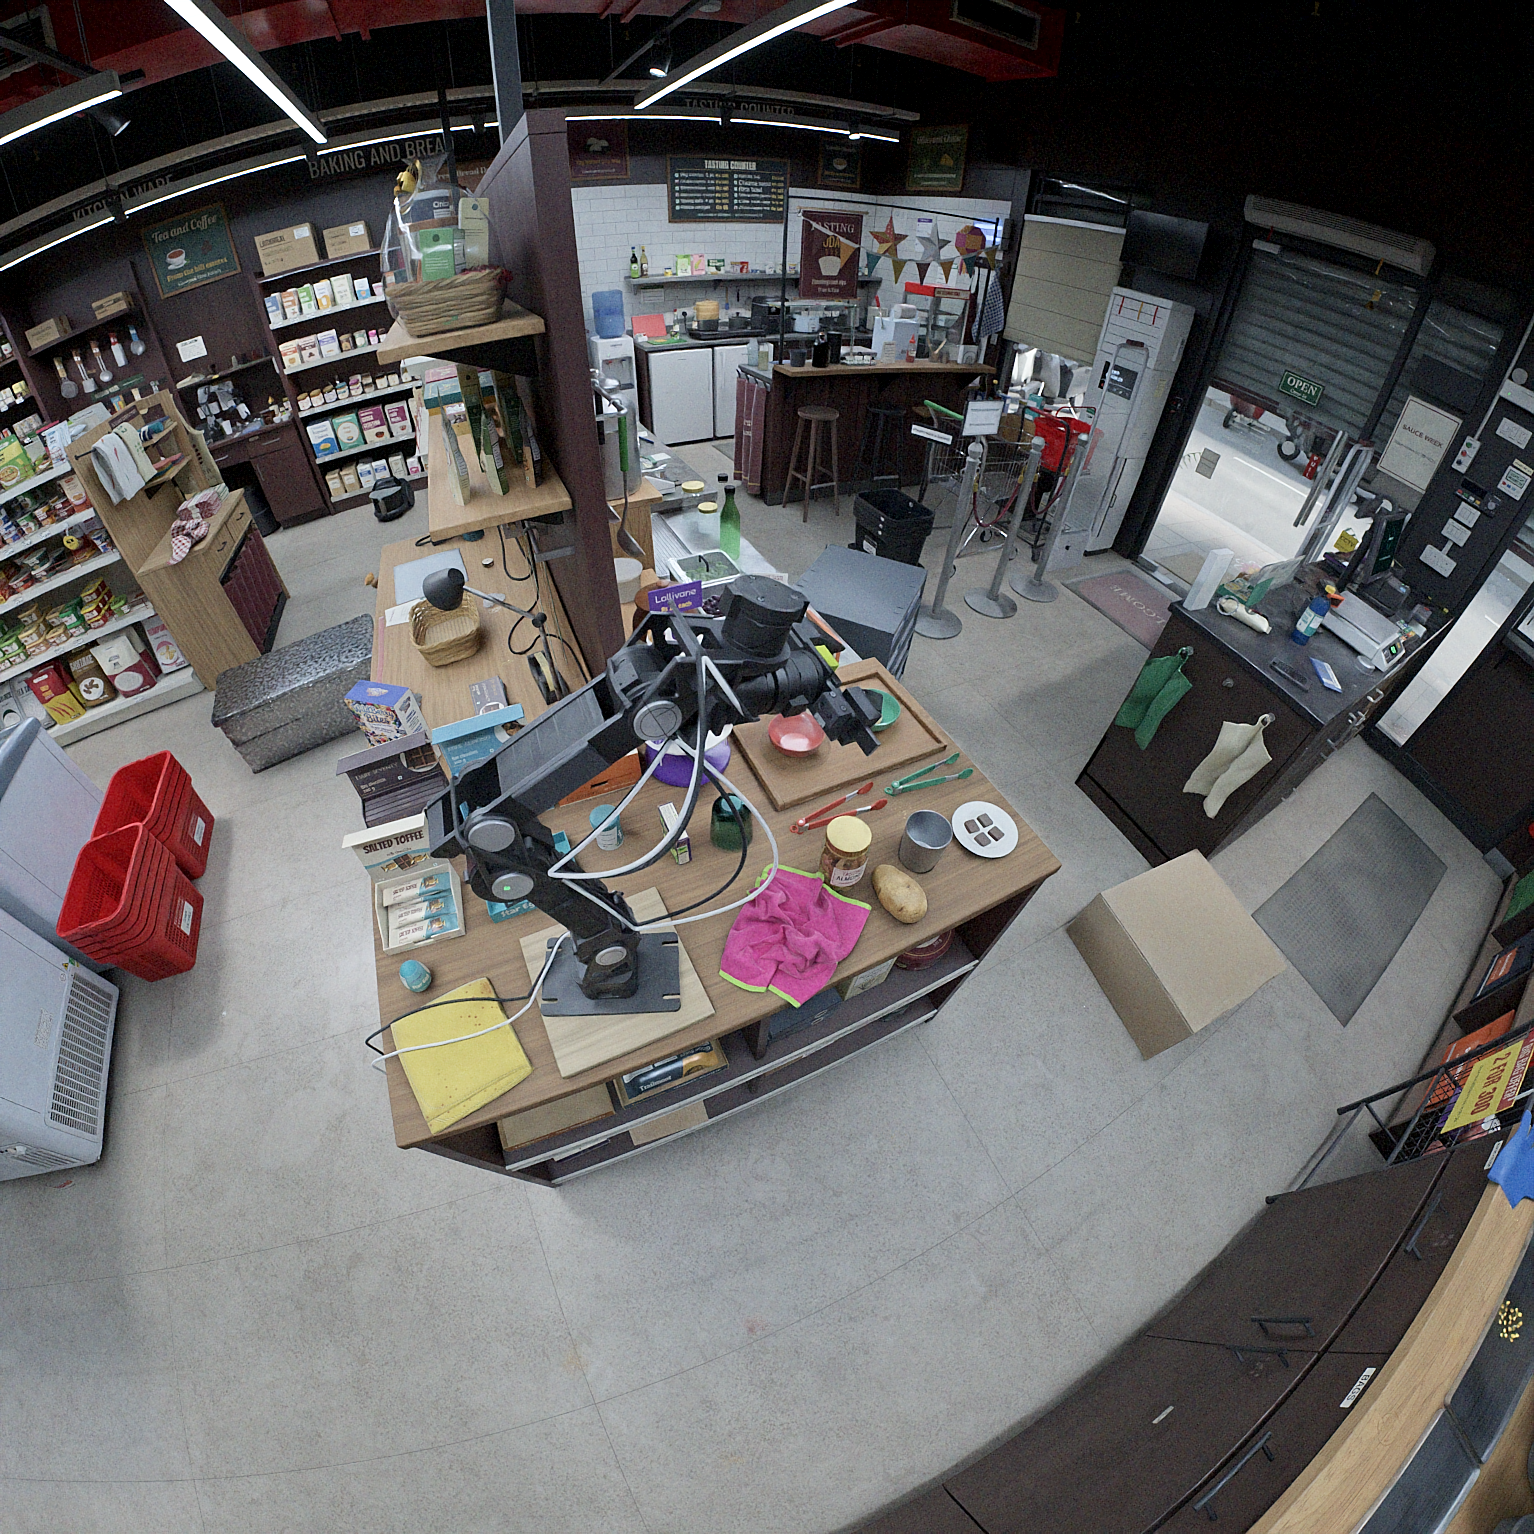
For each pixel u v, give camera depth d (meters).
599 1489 0.868
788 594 0.493
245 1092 1.449
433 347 0.669
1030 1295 1.155
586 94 2.453
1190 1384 0.701
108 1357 0.830
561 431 0.852
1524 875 1.724
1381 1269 0.603
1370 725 2.496
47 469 1.744
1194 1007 1.413
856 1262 1.249
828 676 0.582
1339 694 1.392
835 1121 1.501
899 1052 1.629
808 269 2.952
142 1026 1.535
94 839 1.555
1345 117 1.311
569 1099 1.123
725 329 4.558
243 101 2.187
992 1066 1.586
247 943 1.796
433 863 0.952
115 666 2.404
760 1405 1.019
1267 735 1.483
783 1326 1.148
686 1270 1.241
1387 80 1.041
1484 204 1.014
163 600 2.331
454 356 0.798
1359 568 2.071
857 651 2.146
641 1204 1.351
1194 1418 0.603
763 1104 1.536
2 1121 0.888
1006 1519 0.608
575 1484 0.871
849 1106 1.528
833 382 3.578
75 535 2.082
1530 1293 0.362
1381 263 1.527
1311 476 2.423
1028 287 3.518
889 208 4.354
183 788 1.935
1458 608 1.884
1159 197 2.400
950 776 1.139
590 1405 1.007
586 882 0.705
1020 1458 0.778
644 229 4.044
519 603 1.690
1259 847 2.082
